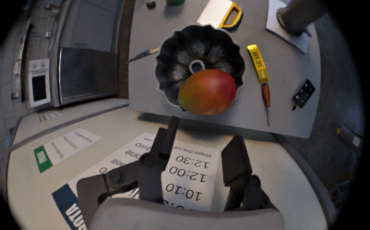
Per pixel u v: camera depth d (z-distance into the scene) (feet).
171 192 0.649
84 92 3.053
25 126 1.038
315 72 0.566
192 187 0.694
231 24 0.823
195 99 0.755
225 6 0.778
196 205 0.552
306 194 0.353
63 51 1.864
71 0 1.095
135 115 2.242
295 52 0.647
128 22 3.586
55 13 1.229
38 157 0.575
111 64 3.887
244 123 1.149
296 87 0.773
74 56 2.301
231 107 1.159
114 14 3.082
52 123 1.463
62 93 2.263
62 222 0.223
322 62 1.258
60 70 1.998
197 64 0.923
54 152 0.760
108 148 1.062
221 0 0.760
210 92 0.688
